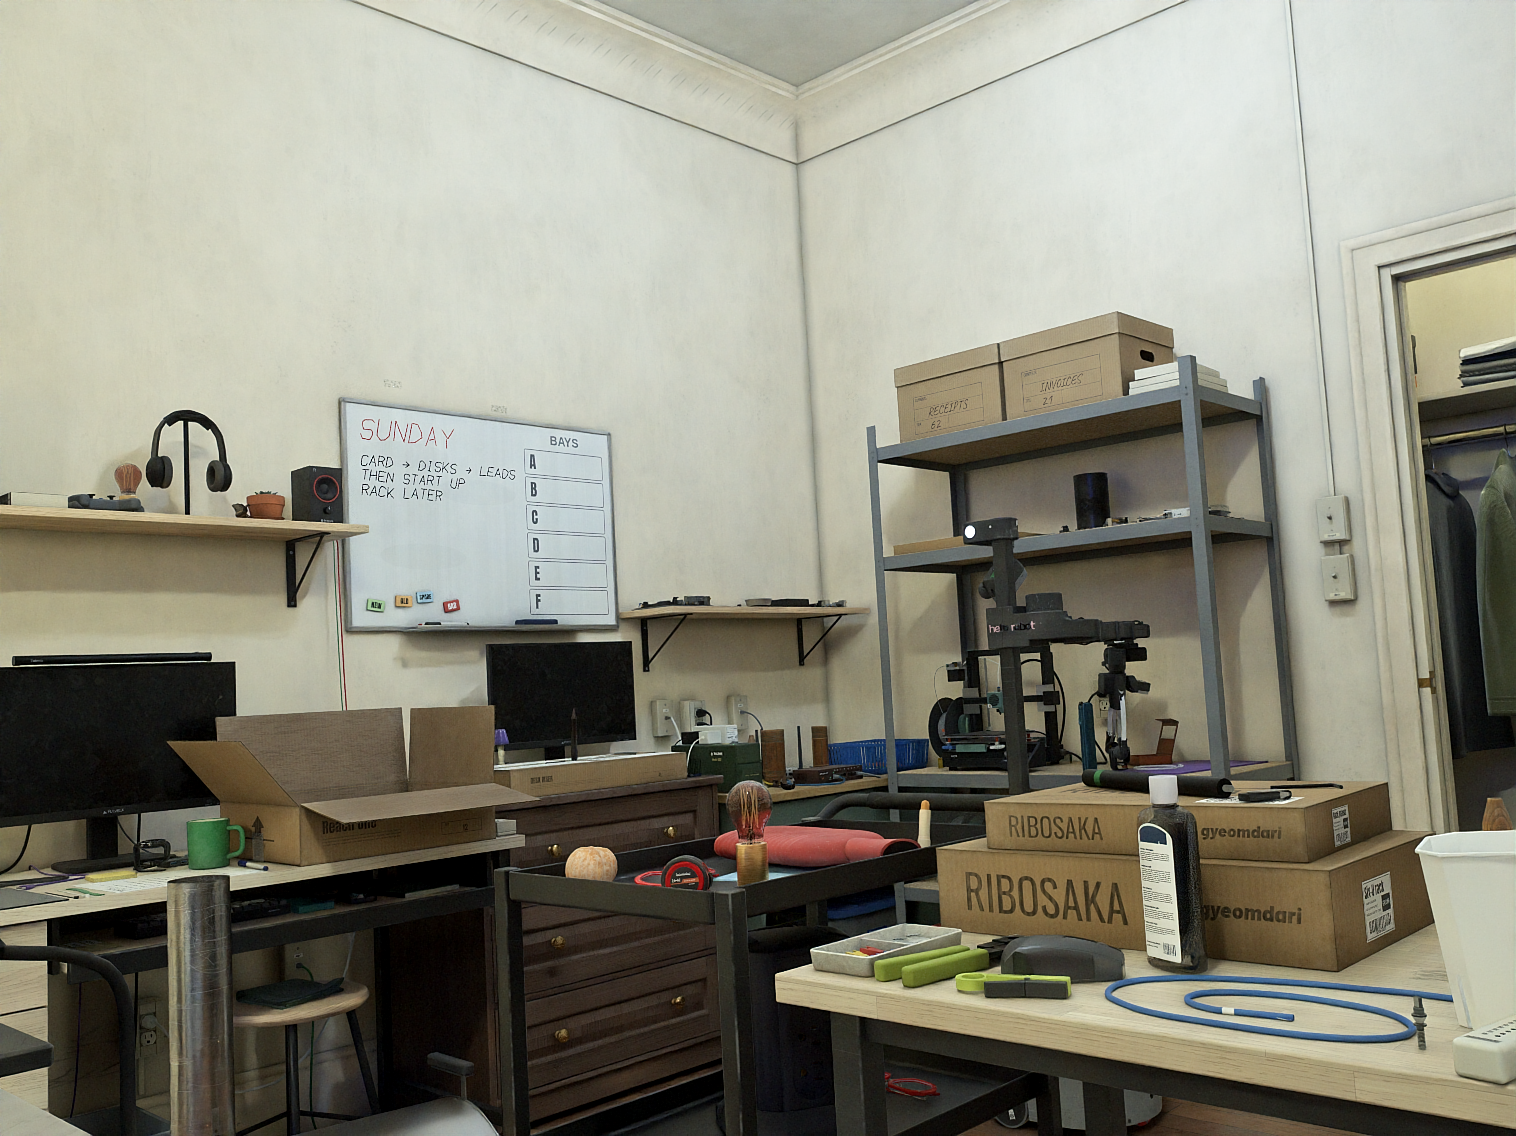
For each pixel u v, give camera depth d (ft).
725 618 14.718
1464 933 3.440
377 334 11.889
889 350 15.307
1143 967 4.391
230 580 10.693
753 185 15.764
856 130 15.658
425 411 12.117
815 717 15.640
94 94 10.288
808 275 16.212
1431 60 11.289
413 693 11.798
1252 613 12.260
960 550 12.659
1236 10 12.501
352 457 11.550
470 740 9.870
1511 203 10.773
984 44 14.293
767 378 15.610
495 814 10.505
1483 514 11.453
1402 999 3.810
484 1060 10.287
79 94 10.206
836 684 15.748
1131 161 13.223
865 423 15.531
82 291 10.079
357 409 11.630
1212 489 12.556
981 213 14.461
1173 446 12.841
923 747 14.390
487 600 12.419
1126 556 13.161
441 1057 7.905
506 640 12.574
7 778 8.735
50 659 8.880
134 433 10.257
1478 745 12.364
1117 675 11.667
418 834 9.135
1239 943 4.392
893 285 15.288
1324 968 4.200
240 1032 10.398
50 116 10.035
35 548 9.664
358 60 12.022
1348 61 11.770
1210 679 10.884
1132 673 13.087
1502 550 11.457
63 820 8.954
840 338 15.830
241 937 8.188
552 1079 10.652
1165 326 12.544
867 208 15.585
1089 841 4.854
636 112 14.487
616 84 14.211
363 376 11.745
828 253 15.994
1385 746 11.419
